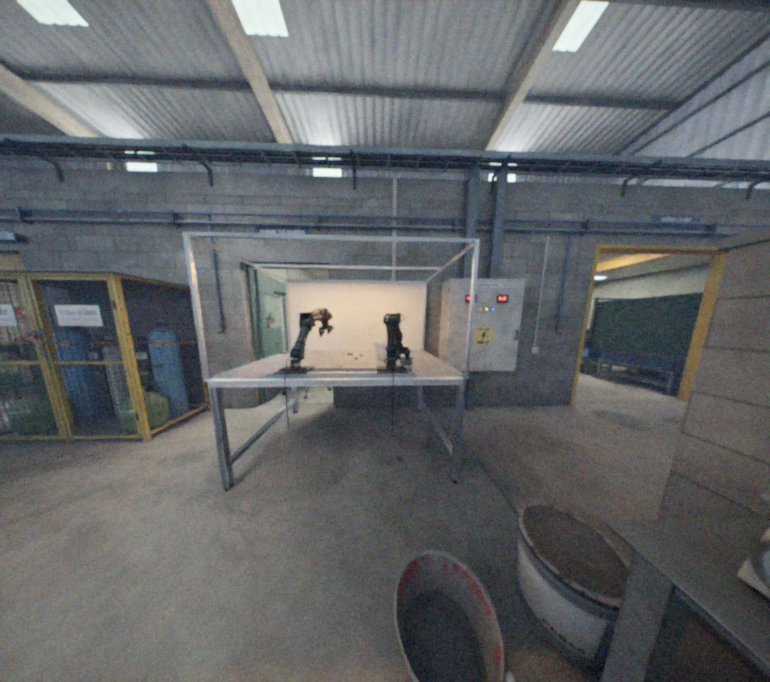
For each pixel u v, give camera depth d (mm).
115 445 1608
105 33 3736
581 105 4759
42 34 3762
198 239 1009
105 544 896
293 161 1845
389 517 1026
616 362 3359
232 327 2157
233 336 2172
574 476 1306
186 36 3786
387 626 658
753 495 572
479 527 978
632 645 368
